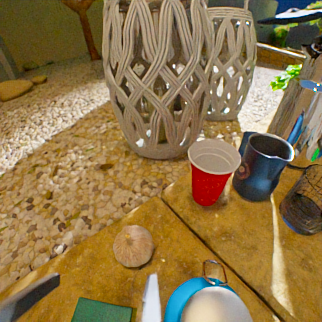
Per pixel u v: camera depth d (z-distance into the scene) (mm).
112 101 350
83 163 430
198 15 231
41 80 1389
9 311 53
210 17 381
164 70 256
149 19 214
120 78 285
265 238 214
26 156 474
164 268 197
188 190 304
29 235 258
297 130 284
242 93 497
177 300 110
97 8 3278
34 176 394
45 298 162
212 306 83
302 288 156
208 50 277
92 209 308
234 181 291
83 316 132
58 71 1938
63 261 202
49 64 3057
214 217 255
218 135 506
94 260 206
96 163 427
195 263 200
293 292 154
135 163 420
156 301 56
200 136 507
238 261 194
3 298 163
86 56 3323
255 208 259
